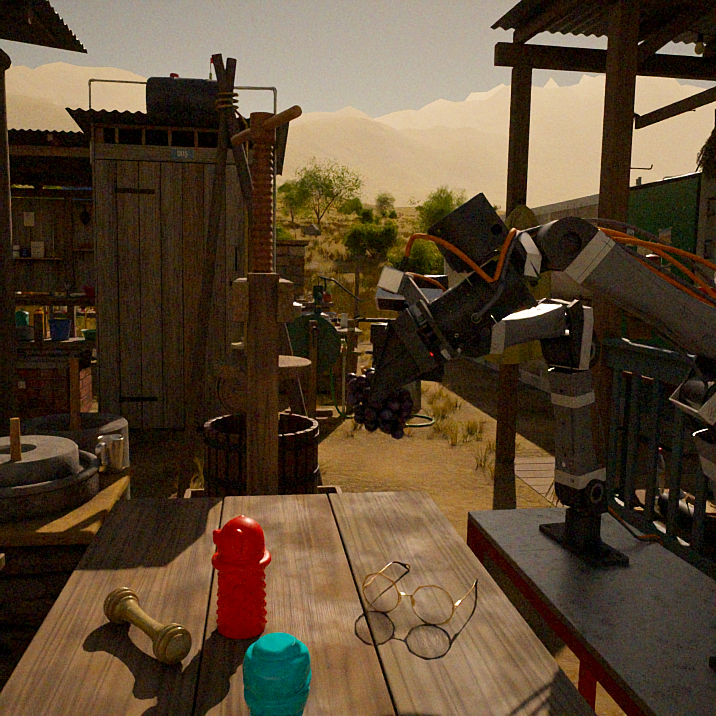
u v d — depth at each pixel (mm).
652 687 862
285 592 1028
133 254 4980
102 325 5028
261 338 1745
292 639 708
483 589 1049
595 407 1245
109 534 1238
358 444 4920
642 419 5225
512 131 4304
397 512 1379
